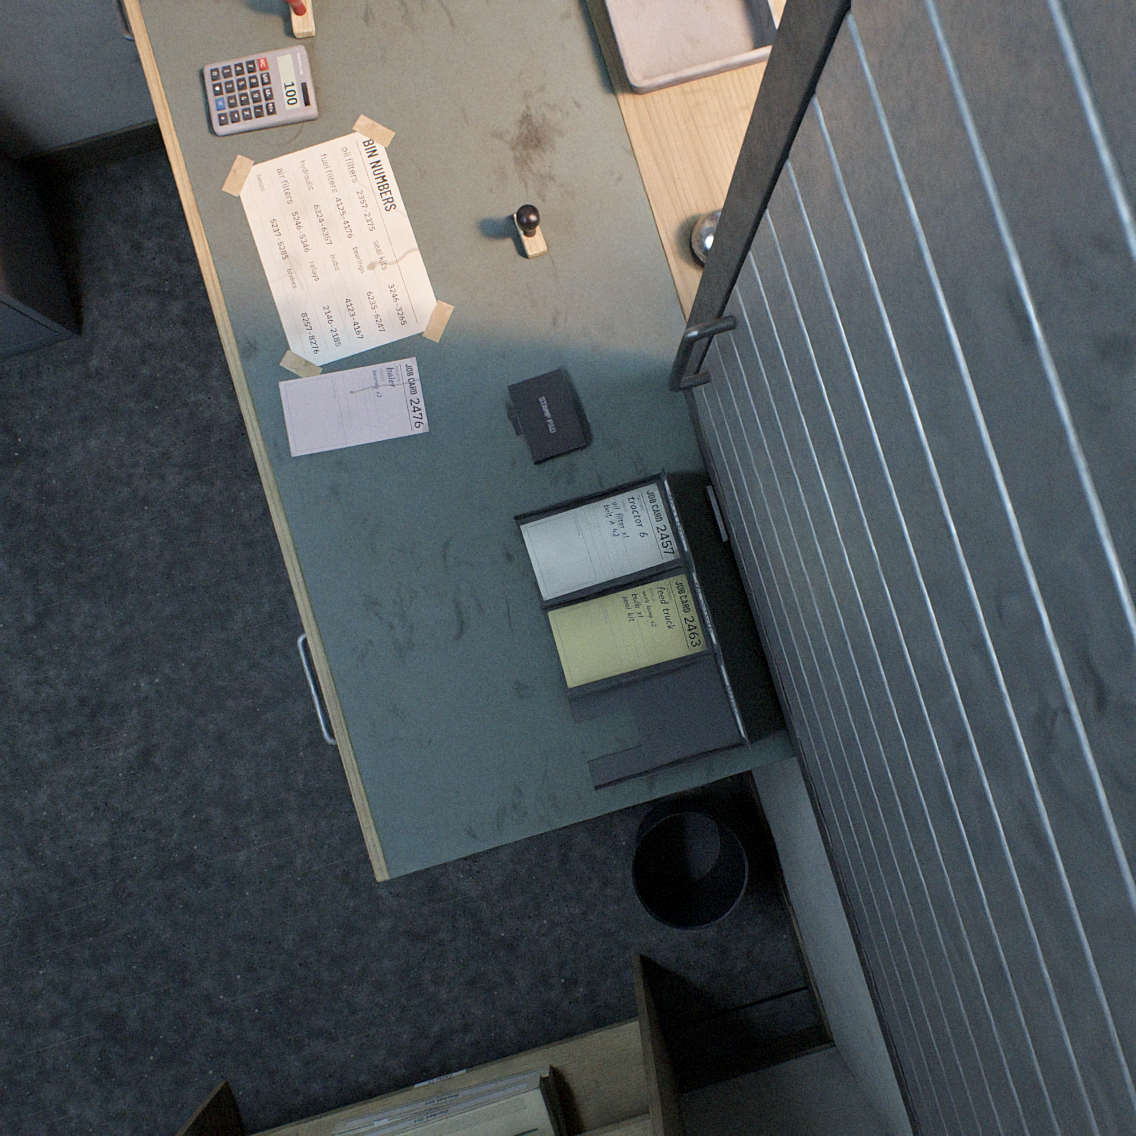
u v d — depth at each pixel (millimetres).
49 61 1955
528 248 1328
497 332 1340
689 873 2240
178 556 2275
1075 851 525
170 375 2295
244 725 2256
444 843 1306
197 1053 2220
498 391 1336
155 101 1354
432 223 1347
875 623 766
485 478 1330
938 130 440
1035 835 573
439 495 1329
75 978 2227
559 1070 1869
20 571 2272
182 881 2239
